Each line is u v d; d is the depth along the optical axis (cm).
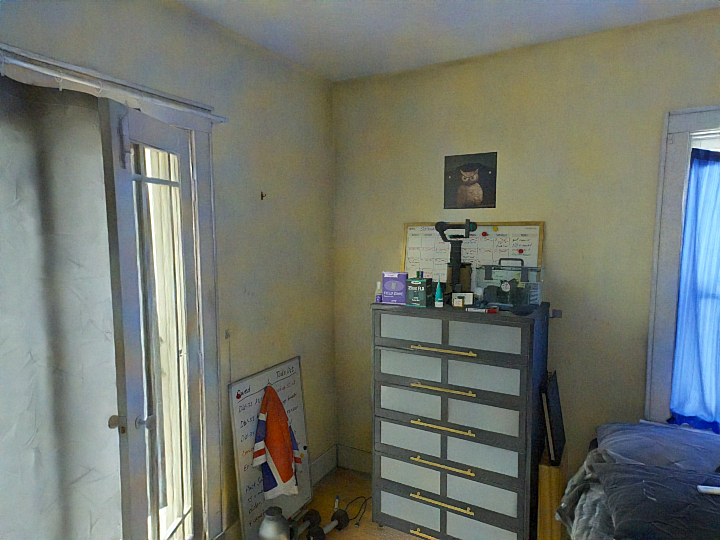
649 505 155.3
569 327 242.7
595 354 238.0
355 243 299.8
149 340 172.6
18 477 141.5
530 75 240.8
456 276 246.1
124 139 153.7
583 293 238.0
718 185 209.1
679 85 212.2
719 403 215.2
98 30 167.2
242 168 230.7
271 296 254.4
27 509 144.3
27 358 143.8
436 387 224.6
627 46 220.1
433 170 270.1
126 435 159.1
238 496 231.1
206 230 210.0
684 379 217.9
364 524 259.5
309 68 269.0
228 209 223.7
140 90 179.8
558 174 238.5
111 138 149.1
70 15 159.1
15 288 138.9
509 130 248.0
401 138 277.9
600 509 172.9
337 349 314.2
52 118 149.7
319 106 285.8
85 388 160.3
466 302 234.5
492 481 219.2
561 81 234.3
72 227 154.3
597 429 229.3
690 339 215.6
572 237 238.0
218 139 216.5
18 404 140.4
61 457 158.8
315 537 239.1
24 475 143.0
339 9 197.0
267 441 243.1
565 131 235.3
